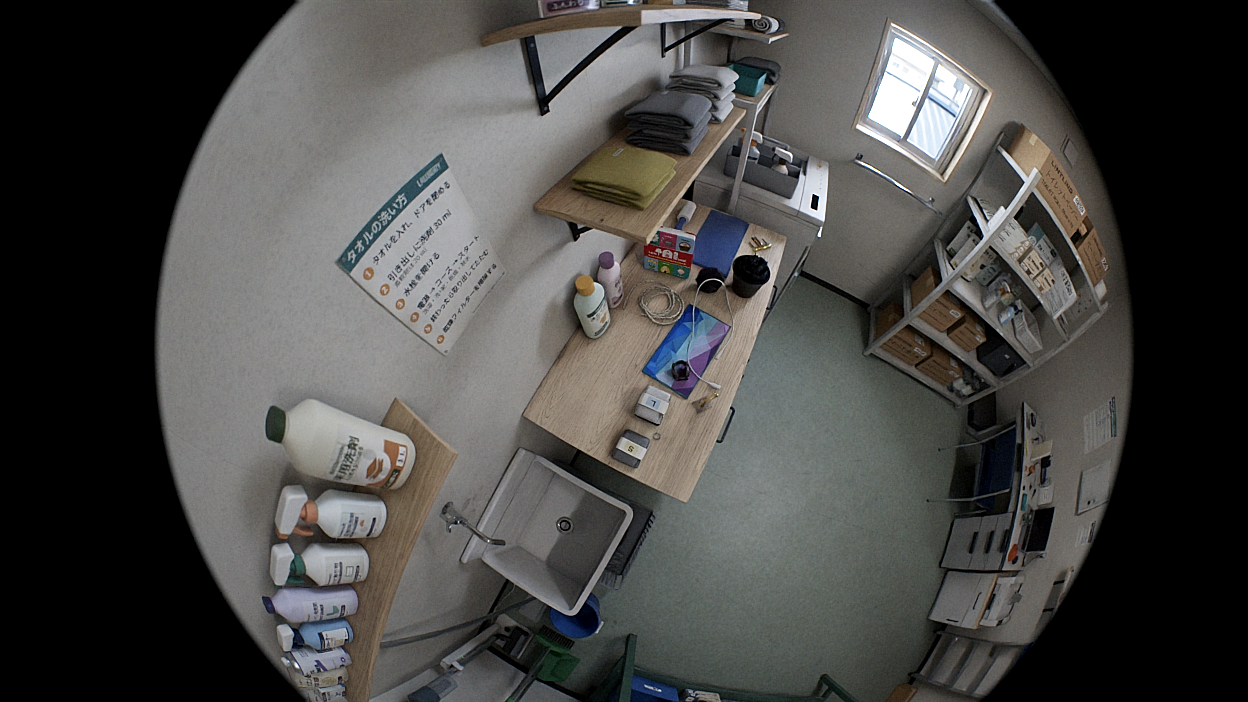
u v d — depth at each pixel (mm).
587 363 945
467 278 483
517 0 220
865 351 1834
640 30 492
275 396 176
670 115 540
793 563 1329
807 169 1235
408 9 108
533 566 987
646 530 1469
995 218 650
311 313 219
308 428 177
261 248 119
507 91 344
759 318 1001
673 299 1029
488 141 377
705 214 1224
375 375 355
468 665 794
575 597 893
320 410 201
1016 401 1225
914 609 977
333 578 182
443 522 632
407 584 495
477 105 315
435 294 426
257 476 129
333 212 203
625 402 890
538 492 1149
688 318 1000
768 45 899
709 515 1494
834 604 1160
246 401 125
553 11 200
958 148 733
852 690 734
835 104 1003
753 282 939
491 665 899
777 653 1052
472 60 252
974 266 941
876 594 1130
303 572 132
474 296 518
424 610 576
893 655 809
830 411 1712
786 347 1911
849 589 1191
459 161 350
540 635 1073
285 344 186
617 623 1219
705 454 820
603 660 1095
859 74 783
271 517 139
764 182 1105
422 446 372
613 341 975
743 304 1026
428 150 291
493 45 259
